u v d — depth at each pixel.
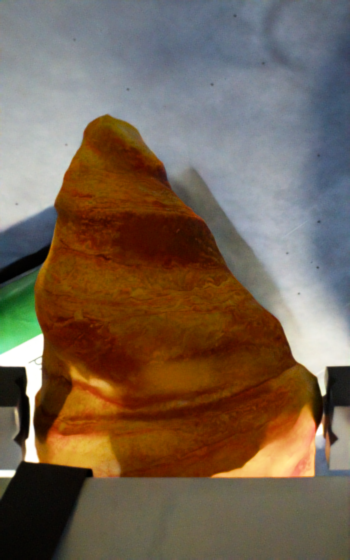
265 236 0.632
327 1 0.542
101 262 0.239
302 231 0.630
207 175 0.607
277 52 0.560
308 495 0.199
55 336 0.242
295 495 0.200
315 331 0.677
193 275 0.241
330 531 0.192
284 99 0.577
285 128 0.588
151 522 0.194
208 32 0.553
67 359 0.244
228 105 0.580
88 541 0.190
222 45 0.558
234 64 0.565
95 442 0.237
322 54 0.561
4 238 0.633
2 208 0.620
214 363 0.236
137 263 0.238
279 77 0.569
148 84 0.572
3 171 0.604
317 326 0.674
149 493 0.200
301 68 0.566
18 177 0.607
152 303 0.236
